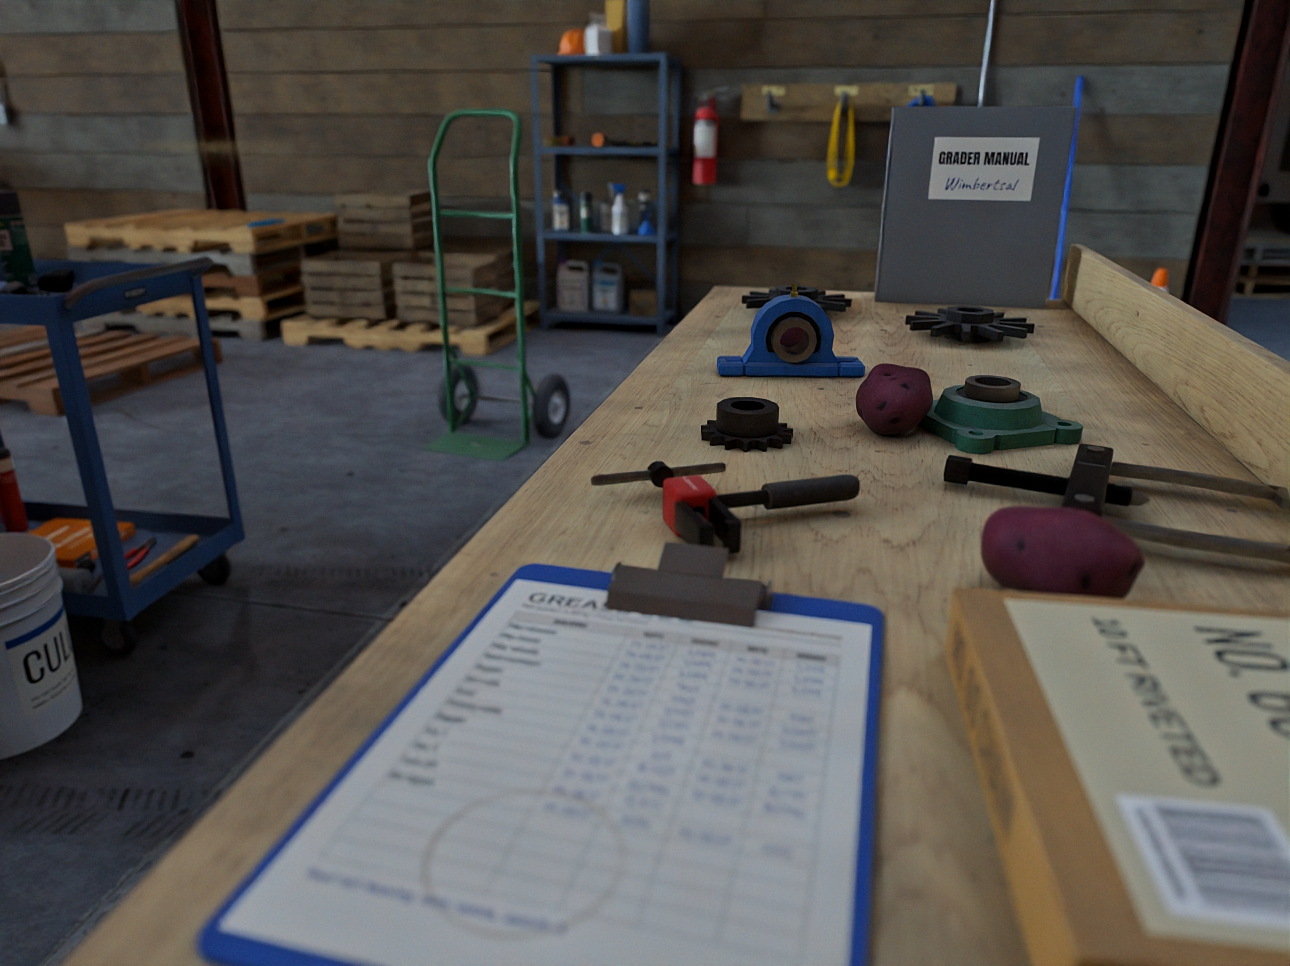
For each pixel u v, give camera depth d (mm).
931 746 432
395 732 434
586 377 4595
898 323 1353
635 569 564
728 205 5518
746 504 668
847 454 815
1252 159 4919
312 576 2570
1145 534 620
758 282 5636
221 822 384
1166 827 326
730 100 5308
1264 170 8422
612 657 496
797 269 5557
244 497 3111
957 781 409
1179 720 384
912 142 1422
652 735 433
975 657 433
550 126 5585
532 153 5666
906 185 1445
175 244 5228
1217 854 314
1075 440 842
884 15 4984
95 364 4334
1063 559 527
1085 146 4989
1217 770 354
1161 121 4870
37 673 1831
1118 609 472
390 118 5787
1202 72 4755
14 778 1776
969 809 393
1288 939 281
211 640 2251
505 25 5481
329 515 2970
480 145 5721
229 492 2429
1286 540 648
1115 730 378
